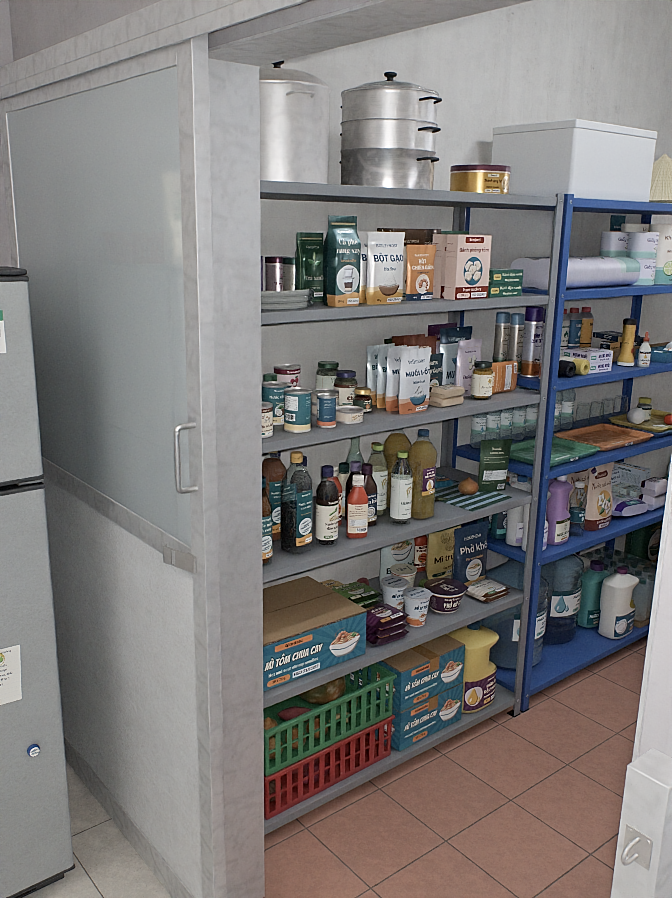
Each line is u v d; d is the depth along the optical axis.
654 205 2.975
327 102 2.144
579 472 3.362
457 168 2.563
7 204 2.425
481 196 2.411
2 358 1.856
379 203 2.690
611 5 3.276
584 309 3.469
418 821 2.560
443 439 3.197
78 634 2.523
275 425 2.297
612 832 2.528
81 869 2.347
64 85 1.987
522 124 2.831
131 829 2.407
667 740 1.024
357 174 2.334
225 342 1.806
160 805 2.215
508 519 3.121
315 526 2.403
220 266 1.758
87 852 2.411
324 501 2.352
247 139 1.733
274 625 2.410
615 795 2.694
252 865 2.208
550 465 2.970
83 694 2.572
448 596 2.798
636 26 3.403
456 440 3.203
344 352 2.798
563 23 3.125
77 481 2.321
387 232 2.279
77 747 2.700
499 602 2.927
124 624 2.219
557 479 3.121
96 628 2.392
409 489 2.546
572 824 2.559
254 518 1.961
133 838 2.405
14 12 2.312
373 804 2.632
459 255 2.445
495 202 2.454
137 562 2.088
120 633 2.252
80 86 1.918
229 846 2.140
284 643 2.347
